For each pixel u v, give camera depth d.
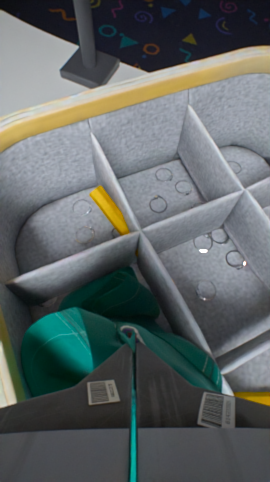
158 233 0.223
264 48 0.259
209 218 0.245
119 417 0.071
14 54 0.404
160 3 1.881
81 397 0.080
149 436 0.064
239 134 0.338
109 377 0.092
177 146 0.313
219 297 0.274
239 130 0.333
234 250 0.296
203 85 0.260
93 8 1.814
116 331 0.135
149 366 0.101
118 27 1.762
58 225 0.295
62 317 0.168
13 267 0.251
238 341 0.258
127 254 0.230
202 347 0.180
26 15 1.733
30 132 0.218
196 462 0.059
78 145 0.251
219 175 0.254
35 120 0.211
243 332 0.262
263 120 0.314
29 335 0.175
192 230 0.251
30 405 0.076
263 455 0.061
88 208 0.299
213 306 0.270
